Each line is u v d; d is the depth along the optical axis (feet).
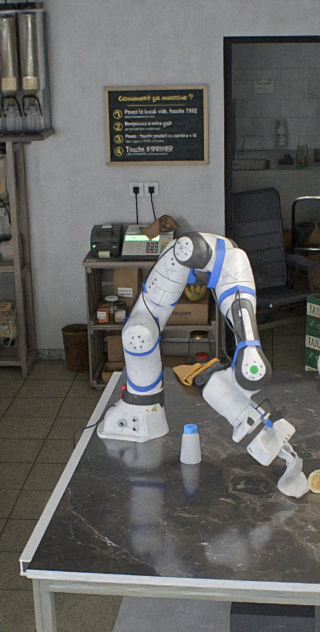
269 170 26.466
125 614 11.799
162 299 10.282
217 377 9.602
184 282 10.274
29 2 18.853
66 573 8.374
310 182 26.486
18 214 21.185
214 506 9.354
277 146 27.943
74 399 20.141
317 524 8.981
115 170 20.749
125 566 8.427
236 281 9.645
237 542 8.737
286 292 22.192
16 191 20.178
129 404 10.749
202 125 20.228
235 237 21.989
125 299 20.954
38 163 20.852
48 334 22.142
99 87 20.189
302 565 8.354
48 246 21.452
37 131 19.636
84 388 20.677
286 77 27.539
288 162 27.270
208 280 9.917
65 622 13.045
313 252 24.663
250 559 8.470
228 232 21.249
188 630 11.466
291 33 19.453
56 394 20.416
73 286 21.706
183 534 8.893
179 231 21.063
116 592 8.409
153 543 8.764
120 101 20.220
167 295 10.268
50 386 20.835
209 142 20.361
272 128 28.065
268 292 22.433
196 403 11.662
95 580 8.358
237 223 22.006
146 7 19.551
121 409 10.792
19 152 20.629
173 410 11.490
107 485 9.811
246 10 19.385
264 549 8.613
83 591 8.451
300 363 21.674
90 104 20.326
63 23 19.811
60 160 20.786
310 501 9.385
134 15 19.627
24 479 16.917
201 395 11.883
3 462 17.548
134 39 19.791
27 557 8.620
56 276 21.666
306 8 19.257
